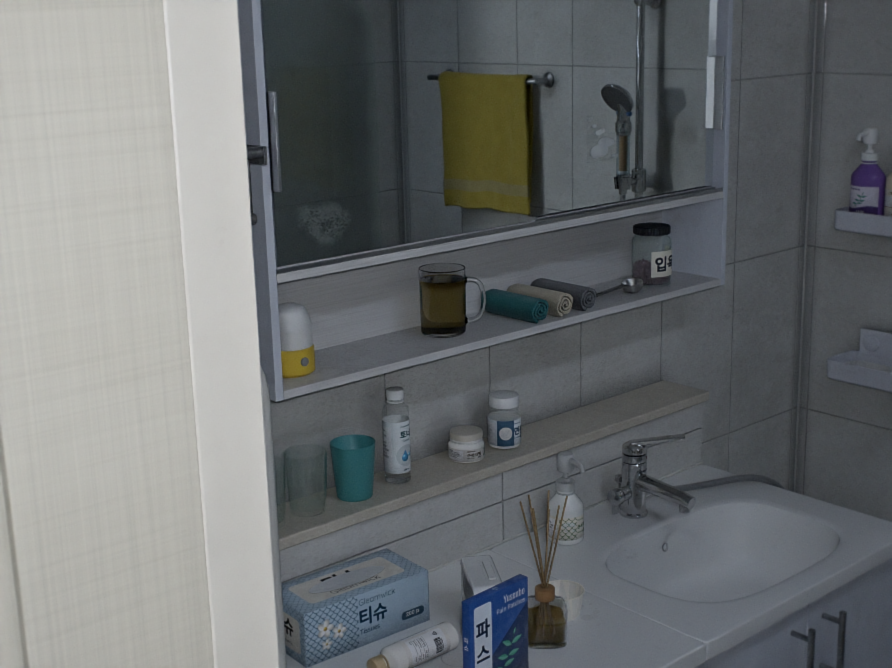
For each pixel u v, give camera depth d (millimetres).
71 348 578
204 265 615
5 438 564
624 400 2621
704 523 2481
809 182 2987
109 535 607
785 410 3091
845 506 3076
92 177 570
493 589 1797
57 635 598
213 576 649
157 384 610
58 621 597
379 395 2230
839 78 2880
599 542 2331
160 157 591
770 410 3048
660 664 1901
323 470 2176
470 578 2014
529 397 2484
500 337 2175
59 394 578
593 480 2483
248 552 661
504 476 2314
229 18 601
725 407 2924
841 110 2890
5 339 556
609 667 1896
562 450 2389
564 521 2305
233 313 630
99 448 595
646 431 2567
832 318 3007
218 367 630
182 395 620
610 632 2000
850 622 2287
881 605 2354
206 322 621
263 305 1866
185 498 631
